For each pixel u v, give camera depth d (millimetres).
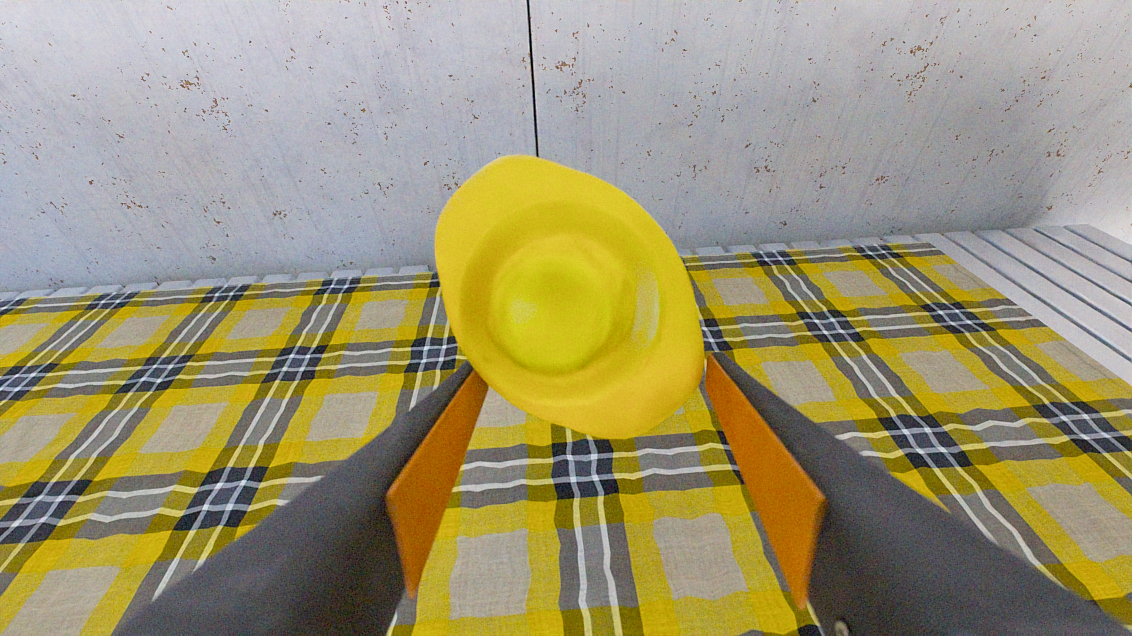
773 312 445
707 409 354
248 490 311
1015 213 605
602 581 259
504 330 61
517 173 107
